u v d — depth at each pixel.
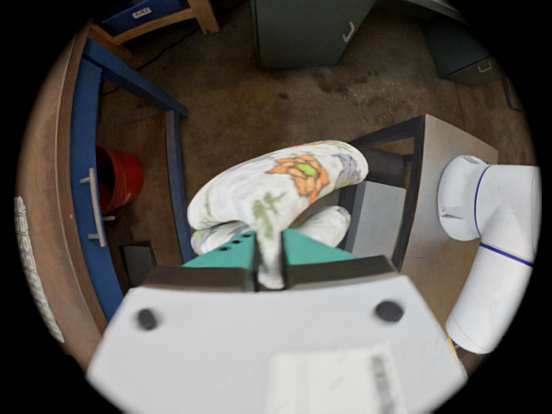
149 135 0.901
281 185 0.116
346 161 0.187
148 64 1.043
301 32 0.707
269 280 0.097
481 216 0.317
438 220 0.449
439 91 1.099
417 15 0.896
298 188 0.122
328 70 1.081
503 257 0.230
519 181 0.221
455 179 0.394
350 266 0.063
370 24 1.045
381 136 0.661
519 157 1.161
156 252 0.958
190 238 0.991
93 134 0.389
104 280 0.385
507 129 1.132
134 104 1.069
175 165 0.921
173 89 1.070
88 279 0.300
